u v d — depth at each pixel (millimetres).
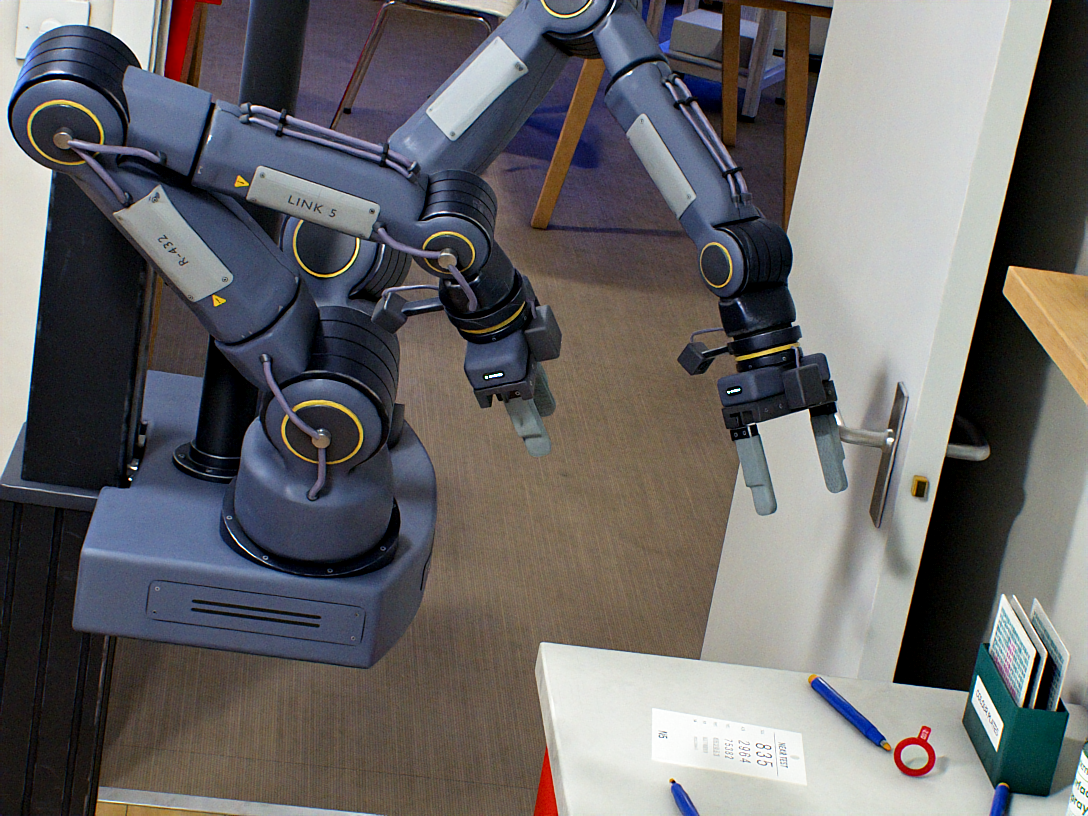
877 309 2934
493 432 5487
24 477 2428
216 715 4137
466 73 2577
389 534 2354
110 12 3378
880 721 2511
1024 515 2932
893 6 3076
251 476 2280
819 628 3005
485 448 5395
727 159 2493
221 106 2091
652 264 6802
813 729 2471
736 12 7958
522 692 4388
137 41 3381
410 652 4458
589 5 2537
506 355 2170
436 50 8642
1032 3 2549
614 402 5782
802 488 3210
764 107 8668
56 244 2352
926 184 2784
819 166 3389
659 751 2373
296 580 2297
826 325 3203
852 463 2952
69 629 2467
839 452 2517
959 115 2683
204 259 2132
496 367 2173
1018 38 2561
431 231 2109
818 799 2342
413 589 2399
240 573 2292
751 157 8019
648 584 4890
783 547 3277
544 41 2565
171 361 5560
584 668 2510
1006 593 2961
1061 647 2400
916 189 2827
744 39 8437
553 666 2503
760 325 2454
